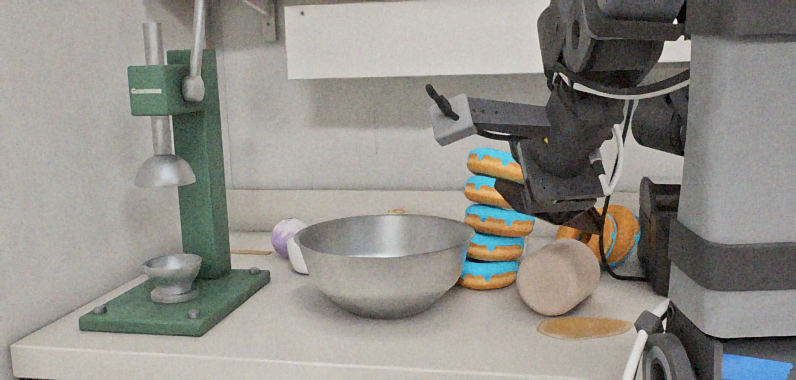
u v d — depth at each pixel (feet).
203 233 3.192
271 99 4.308
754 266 1.087
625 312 2.828
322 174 4.328
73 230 3.065
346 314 2.899
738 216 1.095
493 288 3.143
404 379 2.376
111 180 3.332
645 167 3.944
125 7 3.433
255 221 4.416
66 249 3.021
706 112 1.094
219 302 2.911
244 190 4.394
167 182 2.818
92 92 3.187
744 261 1.085
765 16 1.000
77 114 3.086
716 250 1.088
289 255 3.453
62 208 2.994
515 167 3.082
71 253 3.053
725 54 1.044
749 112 1.066
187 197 3.176
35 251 2.836
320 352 2.520
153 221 3.694
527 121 2.073
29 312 2.805
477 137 4.100
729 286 1.095
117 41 3.371
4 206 2.671
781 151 1.082
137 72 2.778
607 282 3.214
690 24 1.127
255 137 4.373
